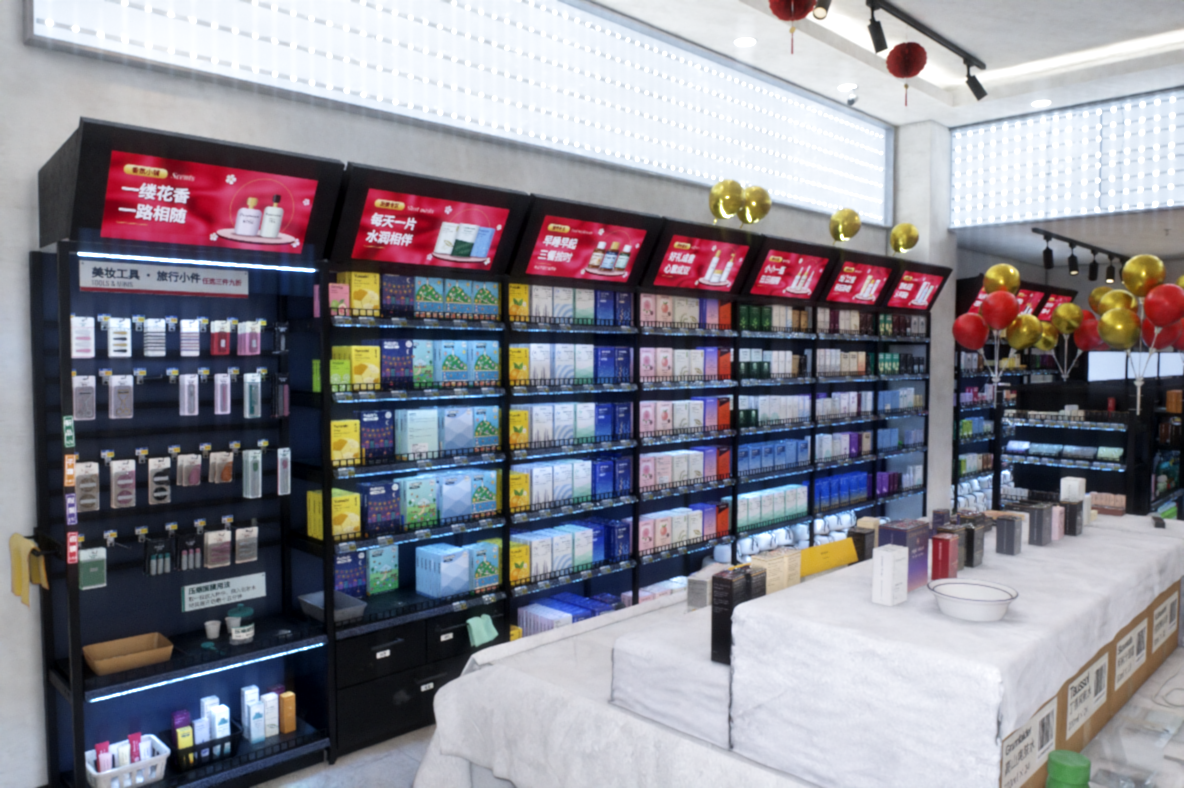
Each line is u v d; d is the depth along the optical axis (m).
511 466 4.253
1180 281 5.895
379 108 3.913
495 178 4.401
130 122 3.185
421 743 3.610
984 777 1.515
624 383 4.522
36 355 2.958
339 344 3.803
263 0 3.515
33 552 2.710
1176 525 2.748
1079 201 6.680
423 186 3.409
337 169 3.140
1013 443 5.556
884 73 5.926
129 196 2.742
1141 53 5.980
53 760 3.035
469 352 3.886
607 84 4.936
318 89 3.701
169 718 3.345
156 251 2.881
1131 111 6.399
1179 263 9.301
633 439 4.594
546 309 4.156
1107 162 6.529
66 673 2.933
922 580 2.029
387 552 3.961
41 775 3.053
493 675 2.376
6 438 2.946
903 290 6.578
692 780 1.860
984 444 9.058
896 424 7.382
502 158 4.428
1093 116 6.585
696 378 4.993
